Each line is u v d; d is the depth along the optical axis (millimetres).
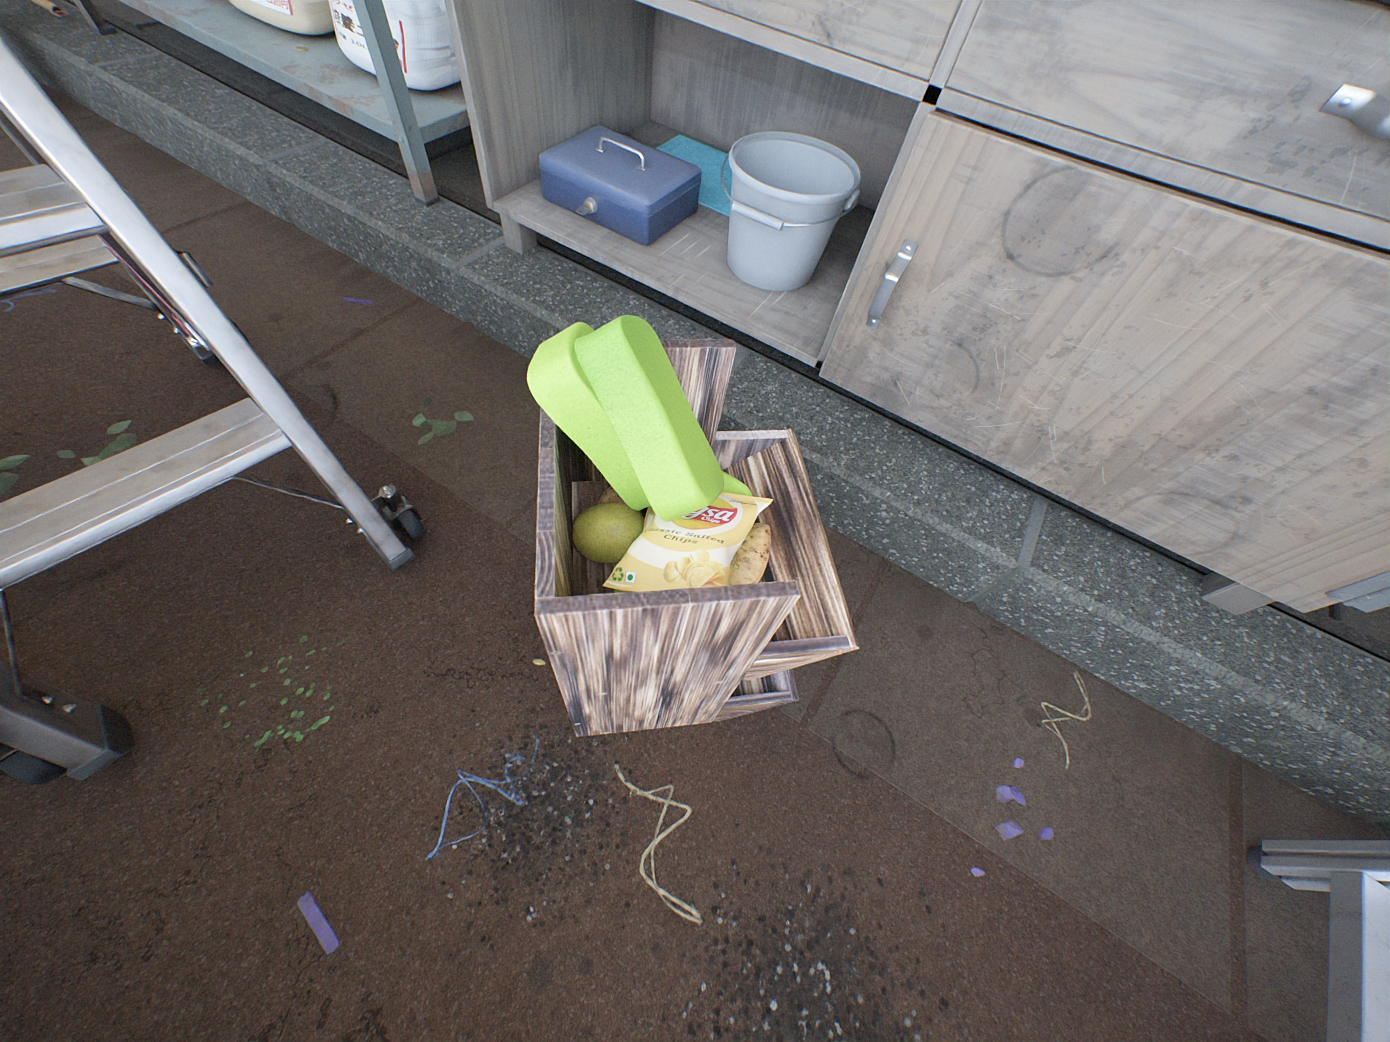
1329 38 441
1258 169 504
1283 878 760
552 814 727
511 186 1092
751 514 549
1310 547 683
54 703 645
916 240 680
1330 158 480
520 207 1072
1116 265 590
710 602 410
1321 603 723
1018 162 575
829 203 861
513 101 997
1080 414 718
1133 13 481
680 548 506
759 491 709
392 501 838
